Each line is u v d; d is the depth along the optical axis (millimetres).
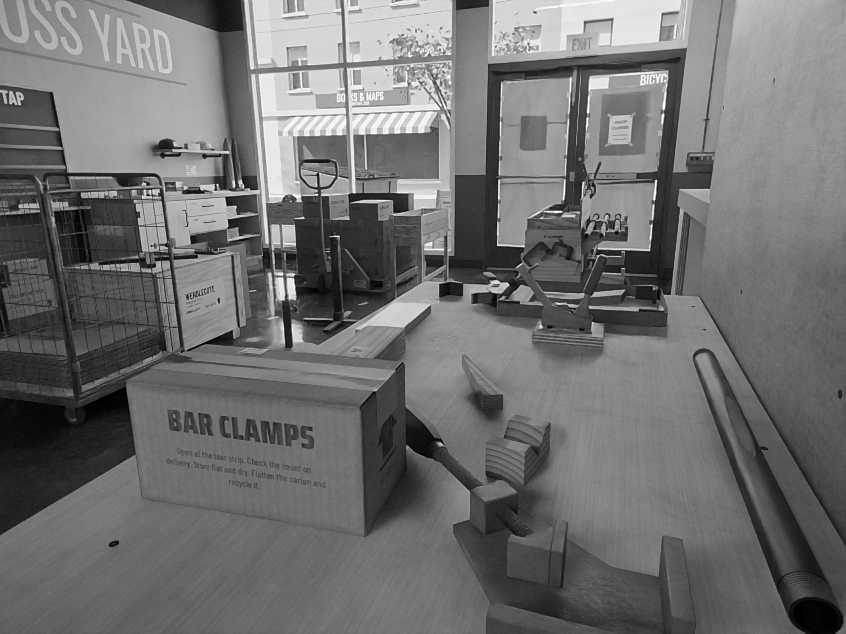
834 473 468
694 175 5701
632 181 5979
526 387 732
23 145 4813
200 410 455
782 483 513
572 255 2839
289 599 381
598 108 5919
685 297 1209
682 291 1728
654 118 5776
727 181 1027
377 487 457
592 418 642
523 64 5974
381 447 460
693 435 601
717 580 396
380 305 4948
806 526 454
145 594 389
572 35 5721
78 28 5248
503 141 6305
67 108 5188
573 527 451
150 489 492
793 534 372
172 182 6100
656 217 5972
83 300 3464
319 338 4016
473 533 432
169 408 464
